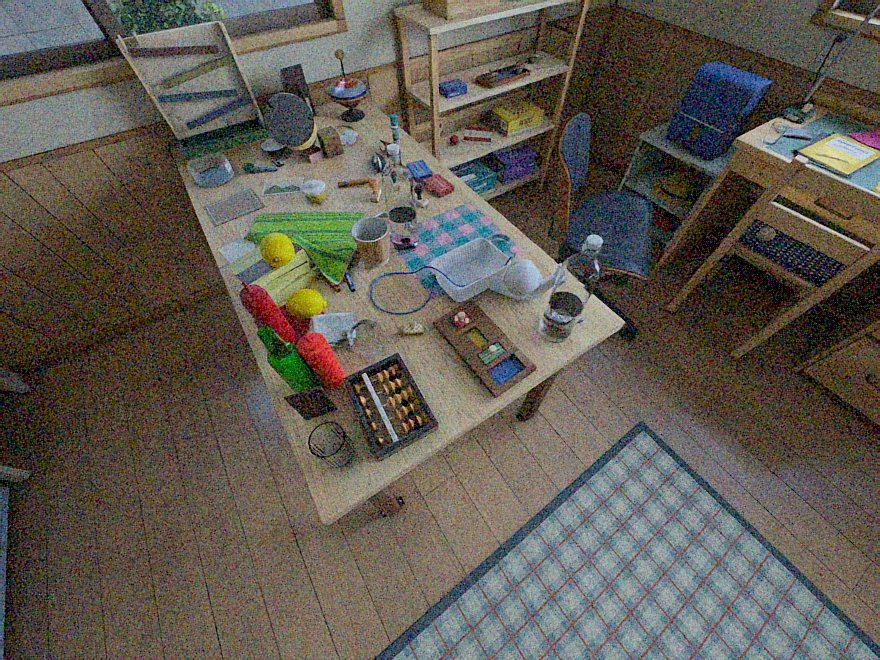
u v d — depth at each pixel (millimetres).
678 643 1112
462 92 1641
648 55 2019
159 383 1624
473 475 1398
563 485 1377
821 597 1176
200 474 1402
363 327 889
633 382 1623
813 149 1322
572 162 1401
